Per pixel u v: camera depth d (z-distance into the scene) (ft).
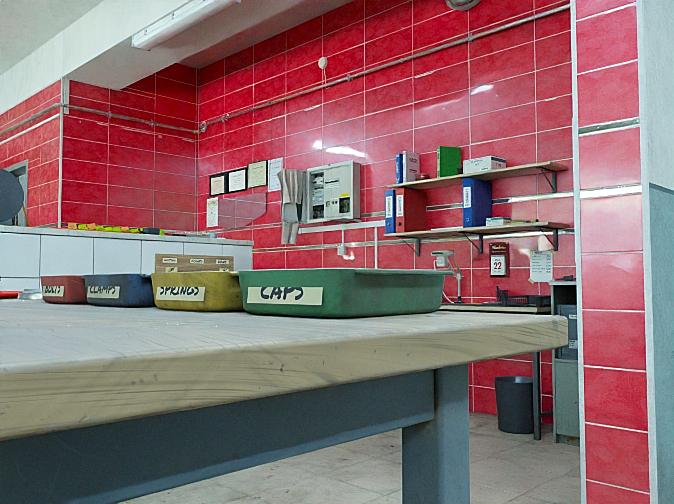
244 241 12.119
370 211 16.464
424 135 15.289
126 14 16.181
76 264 9.792
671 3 7.854
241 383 0.886
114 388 0.752
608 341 7.175
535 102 13.232
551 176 12.912
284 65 19.223
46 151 19.816
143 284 2.242
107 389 0.745
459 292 14.246
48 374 0.697
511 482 9.033
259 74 20.106
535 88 13.244
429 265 15.036
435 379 1.521
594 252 7.327
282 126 19.184
